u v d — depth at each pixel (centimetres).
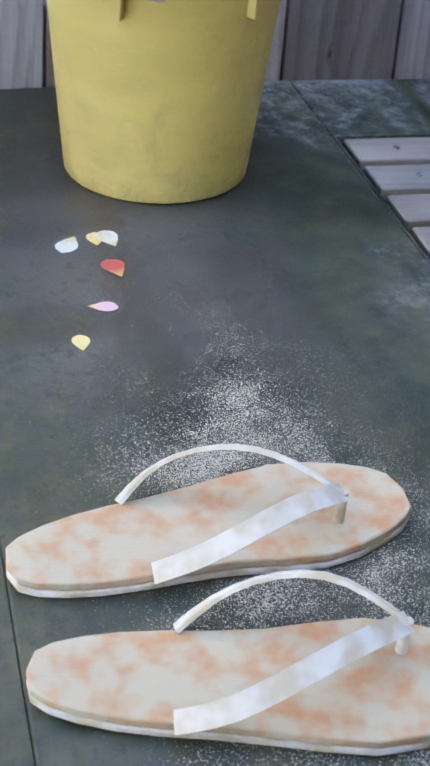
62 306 100.2
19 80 138.3
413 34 145.9
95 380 92.0
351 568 76.9
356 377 94.4
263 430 88.2
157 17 104.2
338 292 104.8
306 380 93.7
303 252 110.2
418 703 66.4
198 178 115.3
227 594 69.4
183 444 86.2
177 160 113.3
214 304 101.9
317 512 79.1
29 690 66.0
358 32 144.2
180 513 78.3
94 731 65.2
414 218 117.5
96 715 64.7
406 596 75.1
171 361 94.7
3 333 96.5
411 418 90.5
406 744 64.7
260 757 64.4
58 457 84.2
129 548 75.3
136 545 75.6
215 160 115.1
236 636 69.8
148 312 100.3
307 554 75.9
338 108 138.8
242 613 73.2
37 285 102.7
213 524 77.6
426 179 124.9
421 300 104.6
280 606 73.7
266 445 86.8
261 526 72.7
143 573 73.6
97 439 86.2
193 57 107.0
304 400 91.5
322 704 66.0
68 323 98.2
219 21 105.6
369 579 76.1
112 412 88.8
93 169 115.8
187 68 107.5
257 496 80.1
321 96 141.5
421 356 97.4
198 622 72.3
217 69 108.7
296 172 123.9
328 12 142.0
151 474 83.3
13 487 81.3
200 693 66.1
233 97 111.9
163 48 106.0
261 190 120.0
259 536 72.5
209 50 107.1
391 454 86.8
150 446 85.9
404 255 111.0
